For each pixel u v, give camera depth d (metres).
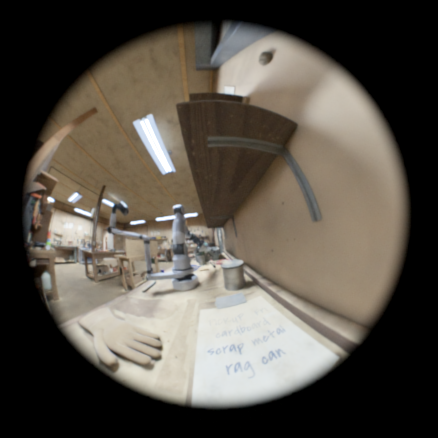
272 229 0.272
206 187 0.316
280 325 0.078
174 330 0.100
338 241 0.065
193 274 0.428
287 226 0.202
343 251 0.052
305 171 0.122
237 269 0.327
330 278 0.062
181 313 0.173
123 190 2.088
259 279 0.302
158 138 0.932
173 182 2.521
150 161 1.564
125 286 1.027
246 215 0.484
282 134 0.123
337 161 0.051
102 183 1.385
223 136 0.139
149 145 0.981
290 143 0.133
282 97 0.075
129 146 1.003
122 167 1.349
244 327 0.106
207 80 0.398
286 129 0.109
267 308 0.149
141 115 0.613
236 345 0.061
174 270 0.378
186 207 4.603
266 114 0.088
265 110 0.081
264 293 0.228
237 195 0.415
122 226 5.164
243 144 0.150
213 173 0.249
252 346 0.051
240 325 0.116
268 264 0.294
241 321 0.129
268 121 0.102
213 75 0.315
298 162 0.133
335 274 0.055
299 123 0.085
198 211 5.510
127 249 1.258
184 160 1.836
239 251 0.677
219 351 0.051
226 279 0.329
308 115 0.057
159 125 0.908
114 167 1.219
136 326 0.066
